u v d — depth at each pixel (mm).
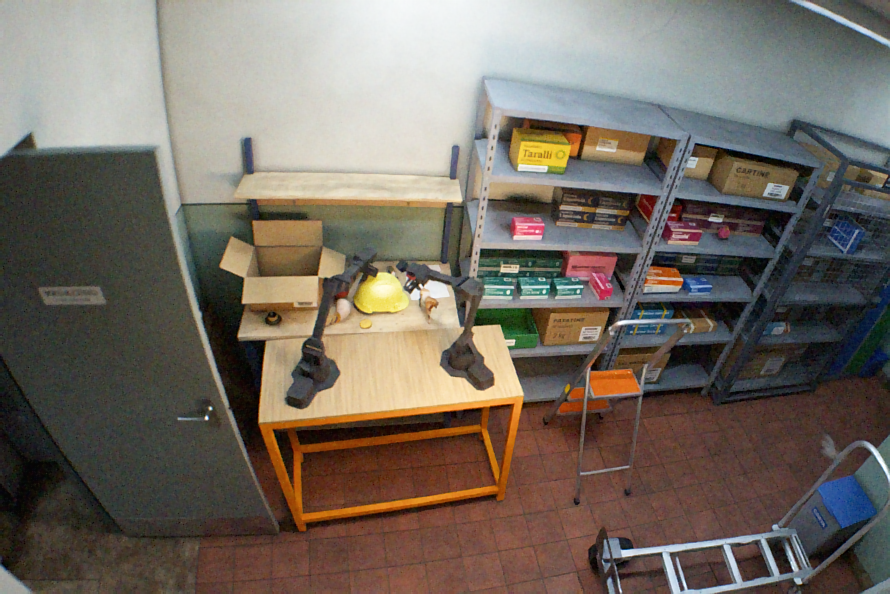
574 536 2882
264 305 2206
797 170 3241
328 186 2228
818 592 3025
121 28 1250
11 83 754
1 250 944
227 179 2109
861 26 1153
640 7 2353
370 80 2119
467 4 2060
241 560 2113
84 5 994
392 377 2169
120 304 1240
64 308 1151
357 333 2337
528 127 2434
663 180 2631
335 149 2265
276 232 2262
